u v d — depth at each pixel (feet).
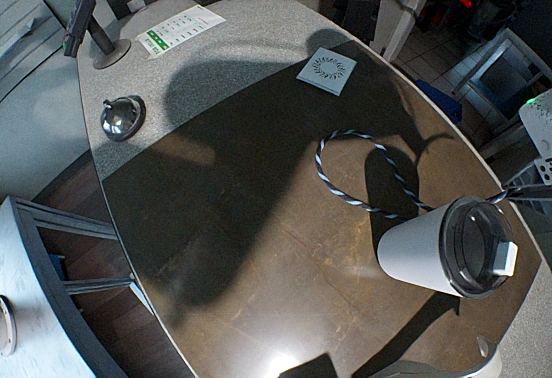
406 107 1.064
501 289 0.709
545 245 2.535
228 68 1.184
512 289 0.699
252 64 1.188
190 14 1.444
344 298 0.768
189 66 1.208
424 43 5.709
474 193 0.886
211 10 1.452
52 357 0.627
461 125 4.544
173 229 0.876
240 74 1.162
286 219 0.880
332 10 5.053
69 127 3.425
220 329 0.740
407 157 0.960
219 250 0.845
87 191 4.182
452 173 0.926
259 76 1.151
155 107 1.107
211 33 1.325
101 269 3.605
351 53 1.212
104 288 2.485
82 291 2.064
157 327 3.263
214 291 0.791
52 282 0.853
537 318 0.618
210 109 1.076
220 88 1.130
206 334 0.732
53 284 0.849
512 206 0.853
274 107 1.067
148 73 1.213
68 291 1.847
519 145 3.089
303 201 0.903
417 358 0.655
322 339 0.717
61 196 4.161
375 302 0.754
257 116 1.050
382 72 1.155
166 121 1.069
